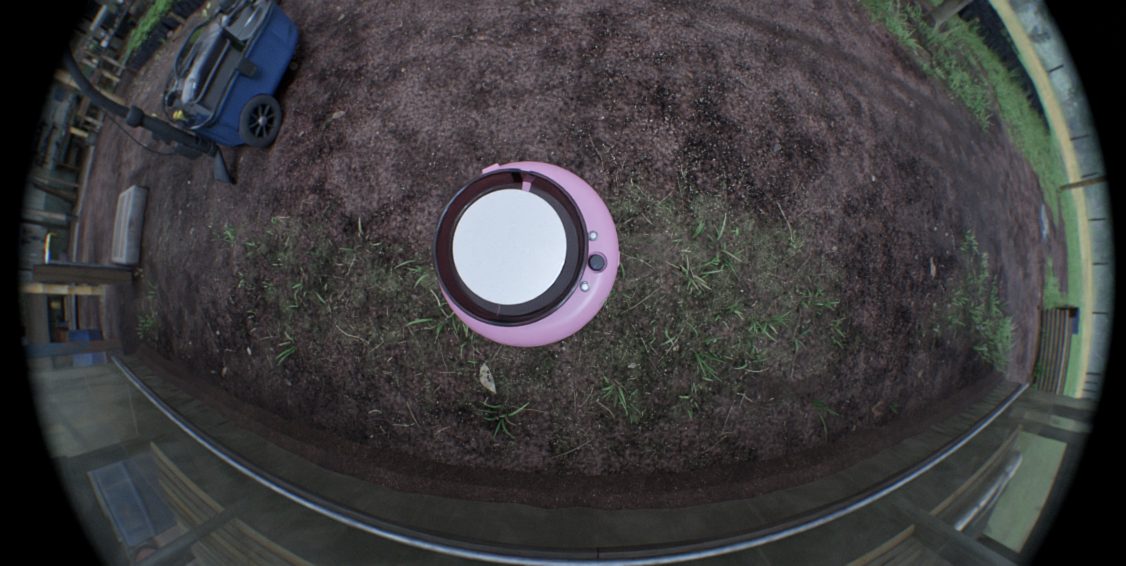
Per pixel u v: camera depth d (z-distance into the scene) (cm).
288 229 69.7
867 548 60.9
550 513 58.3
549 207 58.5
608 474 65.8
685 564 63.6
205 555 35.1
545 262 58.1
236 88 49.9
